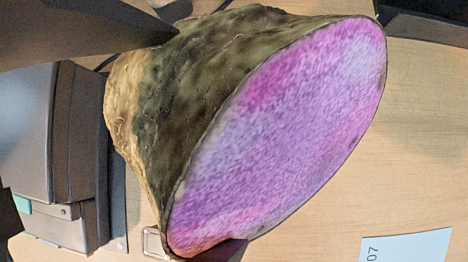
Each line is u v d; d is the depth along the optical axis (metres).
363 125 0.134
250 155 0.092
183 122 0.087
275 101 0.085
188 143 0.080
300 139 0.105
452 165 0.307
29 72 0.222
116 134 0.124
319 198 0.318
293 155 0.108
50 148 0.219
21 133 0.218
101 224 0.304
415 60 0.321
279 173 0.109
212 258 0.102
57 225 0.268
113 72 0.137
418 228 0.305
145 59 0.117
